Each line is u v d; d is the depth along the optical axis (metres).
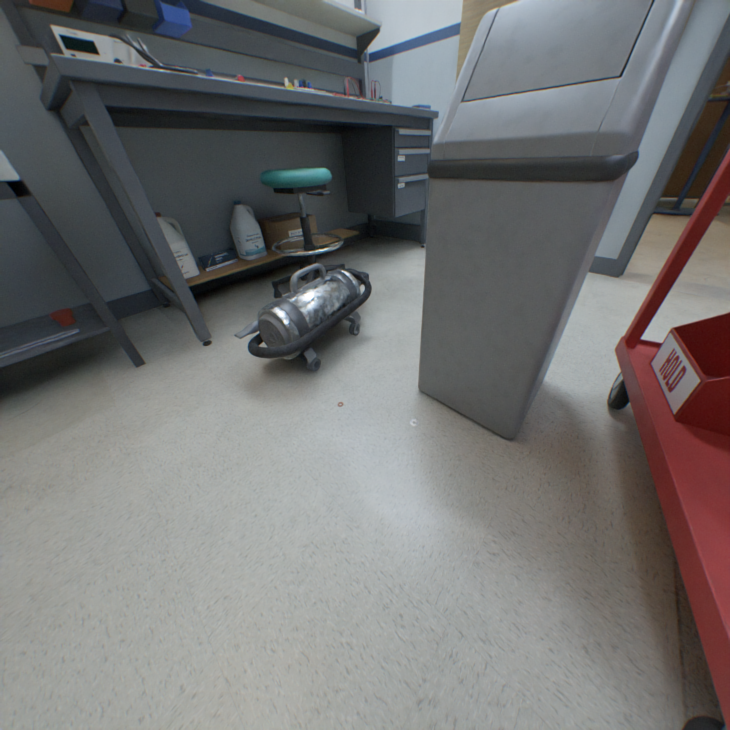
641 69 0.367
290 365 1.083
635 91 0.367
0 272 1.124
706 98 1.221
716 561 0.364
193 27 1.269
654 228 2.605
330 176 1.327
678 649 0.439
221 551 0.574
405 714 0.398
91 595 0.523
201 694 0.420
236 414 0.883
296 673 0.434
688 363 0.546
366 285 1.222
